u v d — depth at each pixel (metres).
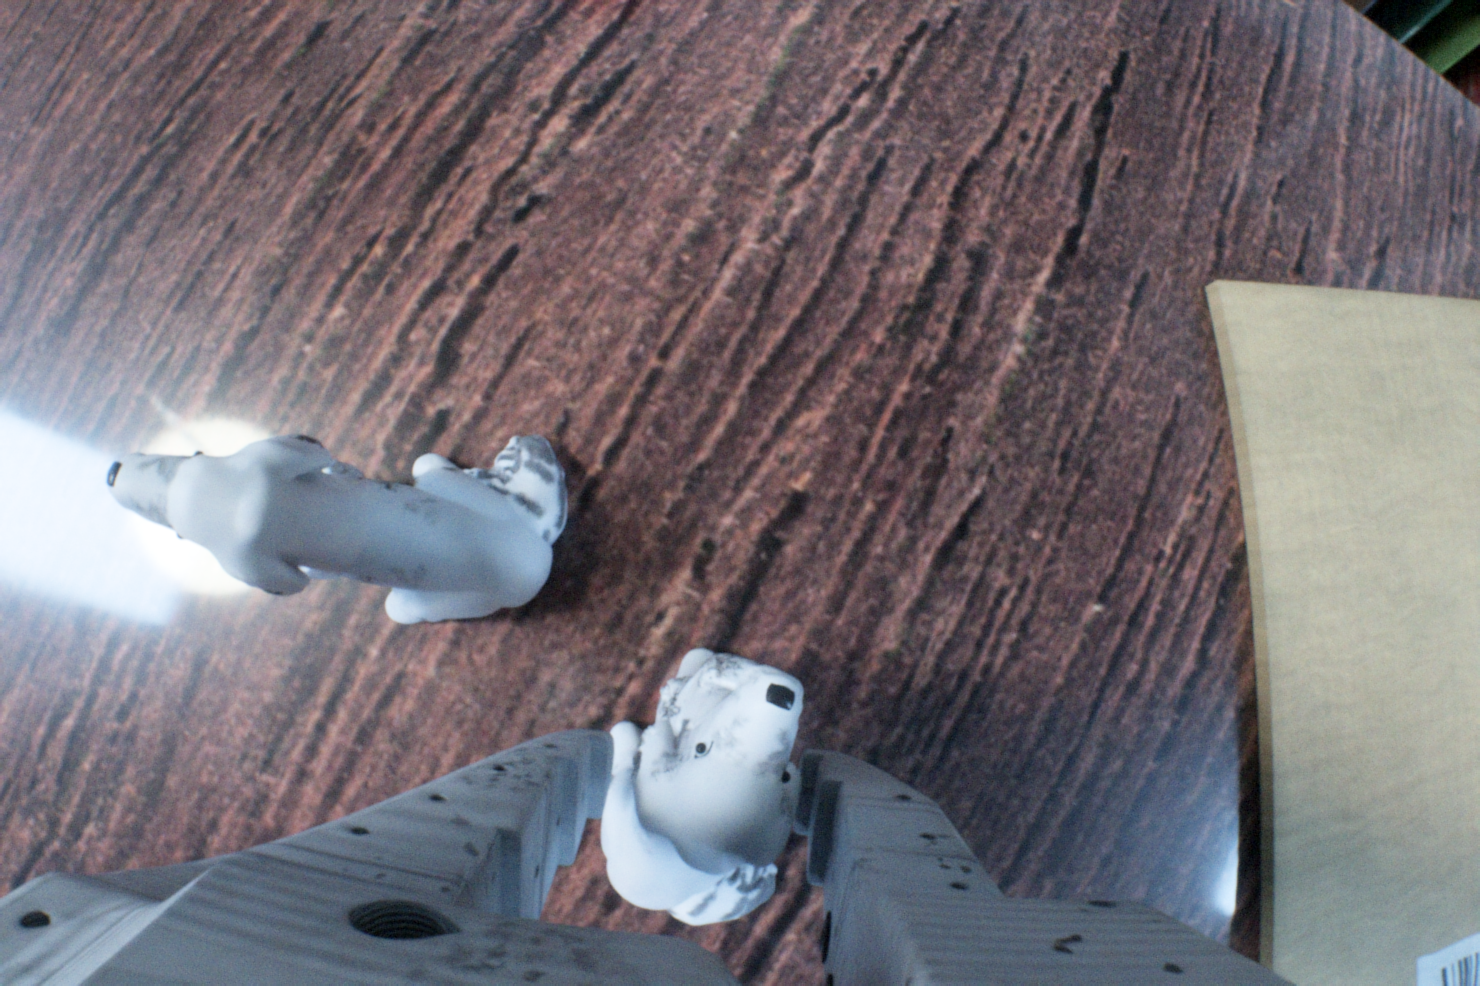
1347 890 0.113
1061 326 0.128
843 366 0.124
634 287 0.123
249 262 0.120
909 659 0.119
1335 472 0.125
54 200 0.118
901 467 0.123
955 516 0.122
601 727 0.115
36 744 0.106
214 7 0.126
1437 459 0.128
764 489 0.121
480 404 0.120
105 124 0.121
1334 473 0.125
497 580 0.102
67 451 0.113
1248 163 0.137
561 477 0.114
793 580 0.120
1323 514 0.123
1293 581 0.121
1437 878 0.114
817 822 0.079
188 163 0.121
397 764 0.112
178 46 0.124
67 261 0.117
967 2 0.136
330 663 0.113
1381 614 0.122
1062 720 0.120
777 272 0.125
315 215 0.121
